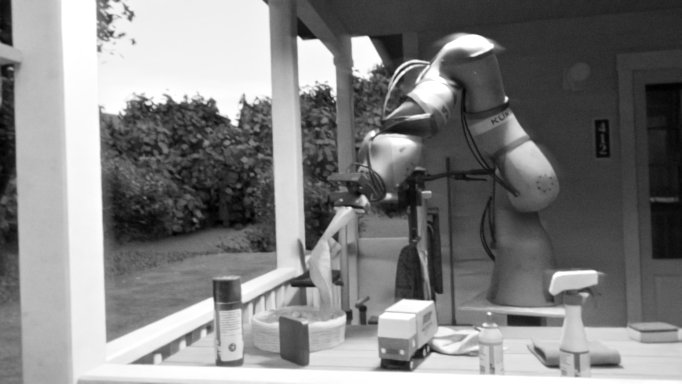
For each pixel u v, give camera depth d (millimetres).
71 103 1049
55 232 1028
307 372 1008
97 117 1124
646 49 3685
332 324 1340
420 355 1220
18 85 1045
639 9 3649
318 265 1357
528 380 924
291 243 2528
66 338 1023
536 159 1586
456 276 3930
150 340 1313
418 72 3968
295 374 999
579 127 3768
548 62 3806
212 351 1351
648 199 3675
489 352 1041
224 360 1198
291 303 2527
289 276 2414
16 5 1046
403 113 1553
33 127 1038
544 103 3812
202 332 1631
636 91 3692
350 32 3934
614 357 1124
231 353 1200
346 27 3814
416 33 3972
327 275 1366
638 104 3689
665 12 3656
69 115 1042
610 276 3725
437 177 2850
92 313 1086
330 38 3513
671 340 1290
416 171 2083
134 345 1253
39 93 1036
